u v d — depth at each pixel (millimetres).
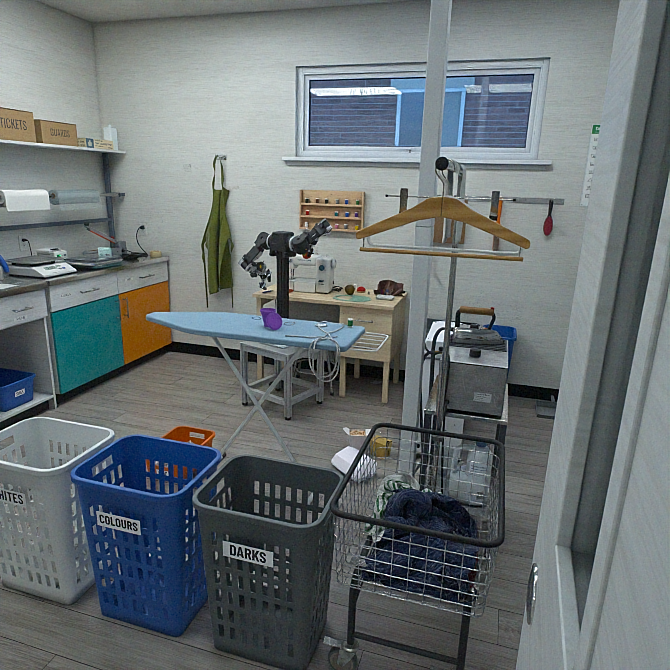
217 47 4228
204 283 4813
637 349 229
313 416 3778
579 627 339
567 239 3841
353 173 4169
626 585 212
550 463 555
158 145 4596
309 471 1927
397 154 4073
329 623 2013
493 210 1478
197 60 4303
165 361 4822
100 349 4128
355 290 4297
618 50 429
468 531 1845
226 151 4429
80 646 1885
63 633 1937
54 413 3714
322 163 4208
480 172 3897
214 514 1665
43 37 4046
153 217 4792
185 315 2844
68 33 4264
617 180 342
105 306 4129
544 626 442
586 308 428
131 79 4513
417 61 3830
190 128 4470
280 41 4074
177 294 4926
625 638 204
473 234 4023
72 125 4076
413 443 2562
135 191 4778
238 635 1827
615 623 222
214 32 4204
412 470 2601
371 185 4152
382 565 1699
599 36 3475
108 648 1880
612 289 359
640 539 201
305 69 4112
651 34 317
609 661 224
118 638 1922
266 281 4627
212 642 1916
